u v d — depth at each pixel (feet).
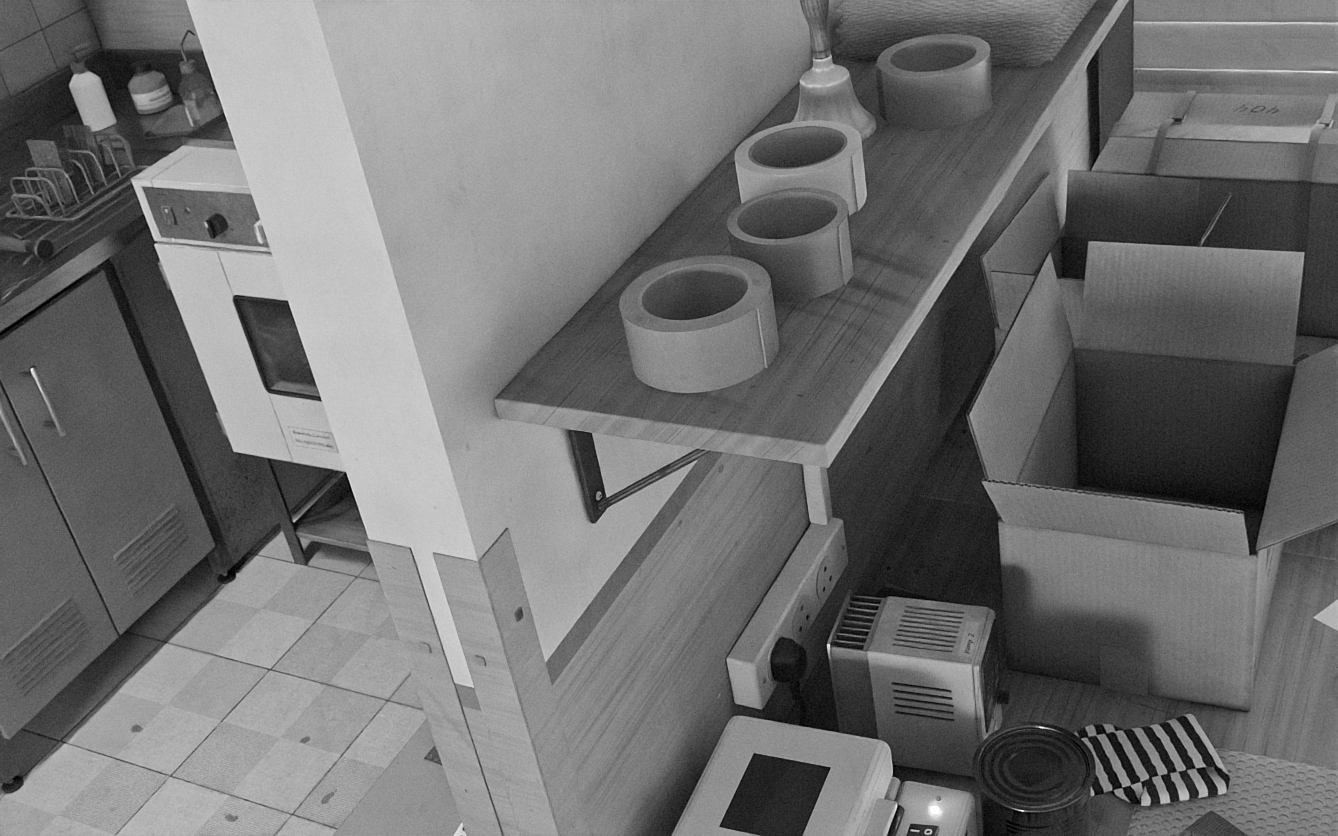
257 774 9.526
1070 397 5.911
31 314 9.427
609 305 3.880
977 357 7.084
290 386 10.064
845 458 5.727
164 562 10.583
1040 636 5.302
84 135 10.423
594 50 3.820
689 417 3.387
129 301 10.087
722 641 4.944
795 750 4.612
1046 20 4.984
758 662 4.942
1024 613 5.274
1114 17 5.008
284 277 3.391
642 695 4.488
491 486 3.652
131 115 11.669
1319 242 6.596
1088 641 5.221
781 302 3.743
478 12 3.377
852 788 4.450
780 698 5.447
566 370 3.647
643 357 3.486
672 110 4.214
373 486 3.664
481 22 3.391
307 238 3.287
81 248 9.674
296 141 3.140
